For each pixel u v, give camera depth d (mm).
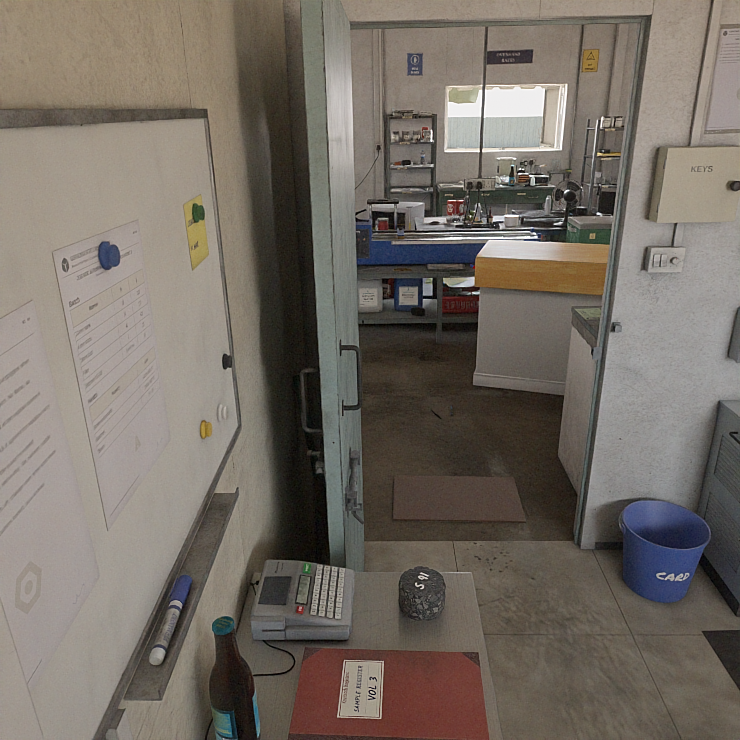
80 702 606
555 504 3052
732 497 2374
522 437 3674
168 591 837
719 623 2337
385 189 8515
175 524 882
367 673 1145
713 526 2521
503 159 7994
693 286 2283
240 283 1349
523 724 1970
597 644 2257
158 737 847
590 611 2404
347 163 1753
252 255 1472
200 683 1037
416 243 5041
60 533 571
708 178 2066
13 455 500
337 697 1100
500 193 7938
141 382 762
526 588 2525
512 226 5553
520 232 5261
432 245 5048
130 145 738
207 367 1046
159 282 828
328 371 1348
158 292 824
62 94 610
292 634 1237
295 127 2102
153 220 809
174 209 890
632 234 2216
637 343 2371
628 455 2556
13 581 499
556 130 8328
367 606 1330
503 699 2054
